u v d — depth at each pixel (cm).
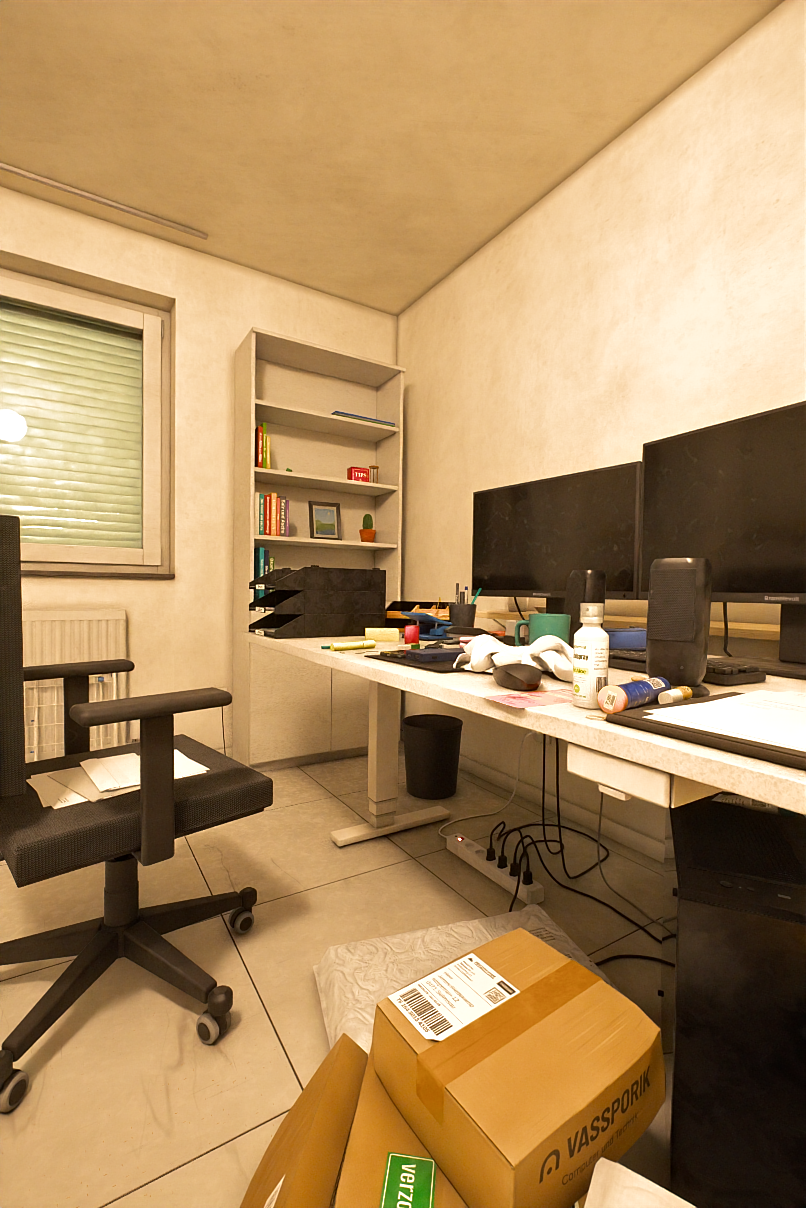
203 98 175.6
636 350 181.9
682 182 168.2
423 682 83.6
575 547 140.0
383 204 222.5
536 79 167.3
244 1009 110.0
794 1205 64.8
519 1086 58.0
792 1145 64.8
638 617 178.1
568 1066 60.6
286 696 252.6
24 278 232.7
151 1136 84.3
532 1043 63.6
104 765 118.5
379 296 292.2
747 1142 66.7
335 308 293.2
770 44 147.1
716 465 110.1
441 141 190.9
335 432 287.7
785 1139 65.0
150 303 255.5
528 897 148.0
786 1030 64.8
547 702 68.1
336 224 235.2
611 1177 55.8
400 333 310.8
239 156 198.9
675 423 170.3
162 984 116.6
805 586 96.1
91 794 103.0
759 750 45.6
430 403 285.2
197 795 104.1
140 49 159.9
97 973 106.3
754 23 150.0
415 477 297.6
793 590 97.8
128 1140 83.6
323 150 195.6
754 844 84.2
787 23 143.6
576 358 203.3
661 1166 81.0
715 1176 68.2
